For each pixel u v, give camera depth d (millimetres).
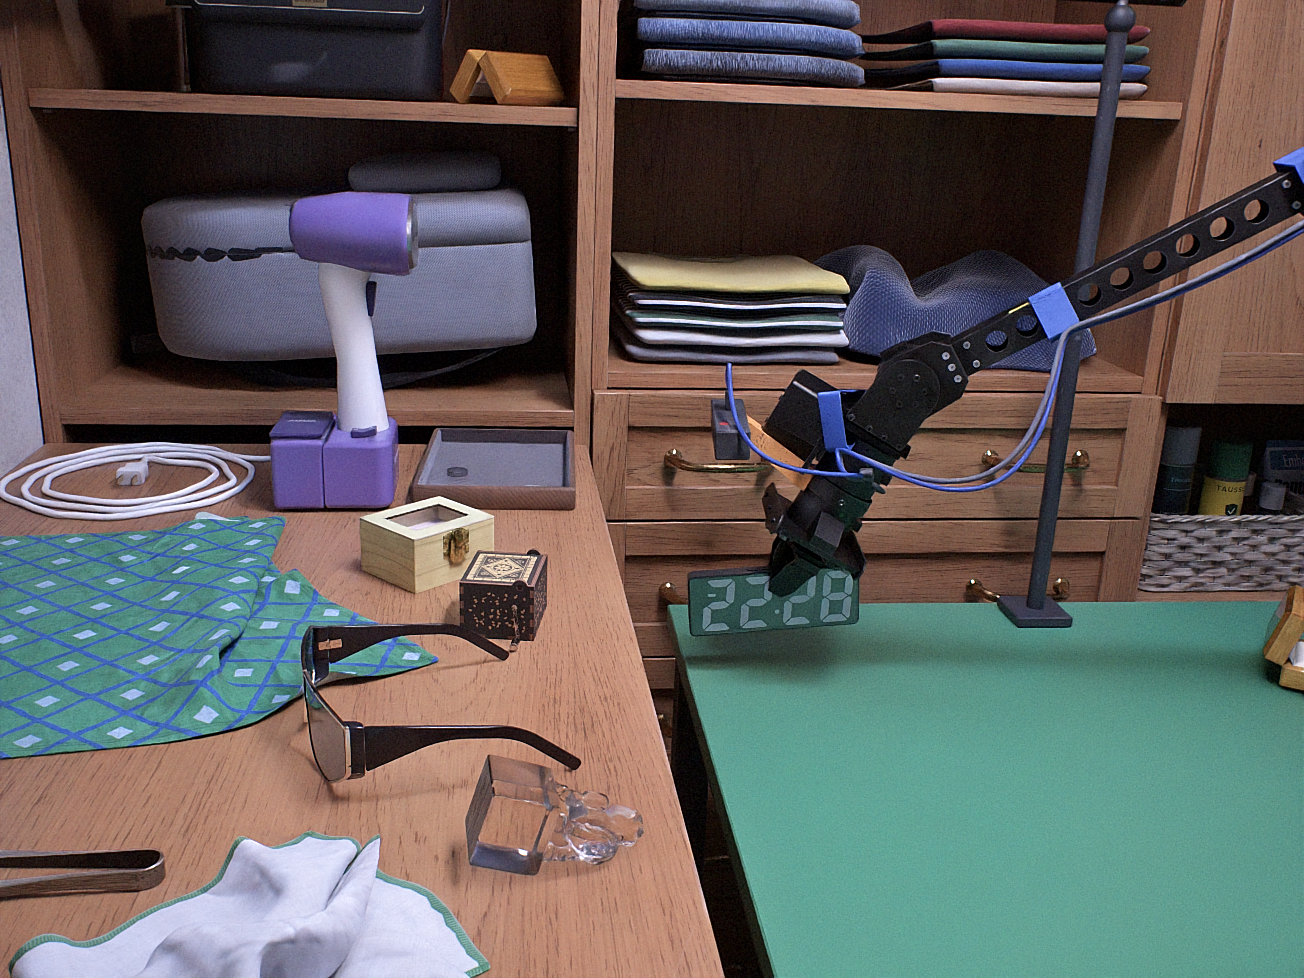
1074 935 792
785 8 1268
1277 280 1382
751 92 1269
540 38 1567
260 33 1228
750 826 898
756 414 1348
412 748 645
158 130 1546
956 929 793
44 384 1245
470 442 1295
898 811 925
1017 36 1353
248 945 467
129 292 1494
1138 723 1075
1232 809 945
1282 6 1279
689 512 1374
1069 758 1012
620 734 723
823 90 1278
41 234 1206
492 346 1346
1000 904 820
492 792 571
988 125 1671
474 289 1319
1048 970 758
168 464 1202
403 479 1189
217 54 1233
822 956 763
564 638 850
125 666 781
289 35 1231
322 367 1484
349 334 1074
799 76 1293
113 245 1432
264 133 1562
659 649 1422
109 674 769
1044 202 1666
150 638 821
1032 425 983
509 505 1109
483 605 837
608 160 1264
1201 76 1311
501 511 1107
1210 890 844
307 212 1030
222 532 1010
